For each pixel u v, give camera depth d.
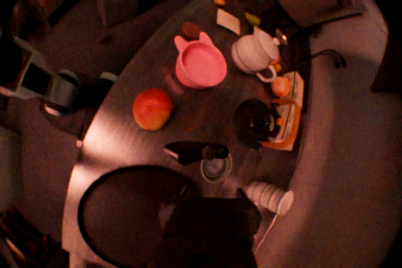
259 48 0.287
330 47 0.401
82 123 0.778
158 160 0.319
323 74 0.436
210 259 0.062
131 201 0.290
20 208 0.496
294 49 0.578
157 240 0.317
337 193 0.254
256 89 0.438
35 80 0.232
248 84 0.421
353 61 0.271
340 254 0.136
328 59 0.414
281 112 0.451
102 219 0.258
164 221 0.149
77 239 0.224
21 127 0.582
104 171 0.268
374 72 0.166
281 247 0.318
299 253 0.254
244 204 0.141
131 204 0.290
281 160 0.475
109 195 0.268
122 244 0.276
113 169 0.276
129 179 0.288
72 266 0.218
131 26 0.994
